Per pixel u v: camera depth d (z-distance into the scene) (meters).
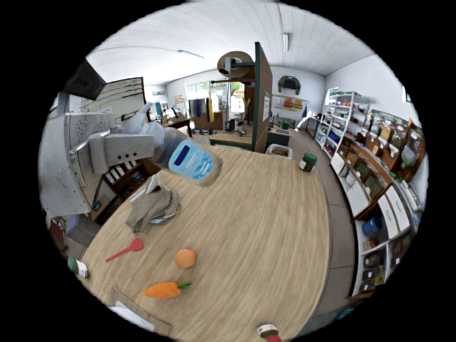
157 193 0.312
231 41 1.173
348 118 1.230
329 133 2.237
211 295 0.109
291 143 2.907
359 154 1.119
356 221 0.737
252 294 0.111
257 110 0.574
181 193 0.358
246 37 0.944
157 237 0.218
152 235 0.220
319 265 0.139
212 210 0.307
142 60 1.052
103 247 0.120
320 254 0.165
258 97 0.515
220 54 2.029
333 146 2.610
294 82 3.031
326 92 2.605
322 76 2.246
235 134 0.920
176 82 4.743
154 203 0.281
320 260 0.150
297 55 1.403
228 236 0.242
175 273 0.145
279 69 2.910
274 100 4.140
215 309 0.074
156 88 4.517
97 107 0.492
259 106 0.566
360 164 0.926
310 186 0.375
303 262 0.161
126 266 0.112
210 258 0.191
